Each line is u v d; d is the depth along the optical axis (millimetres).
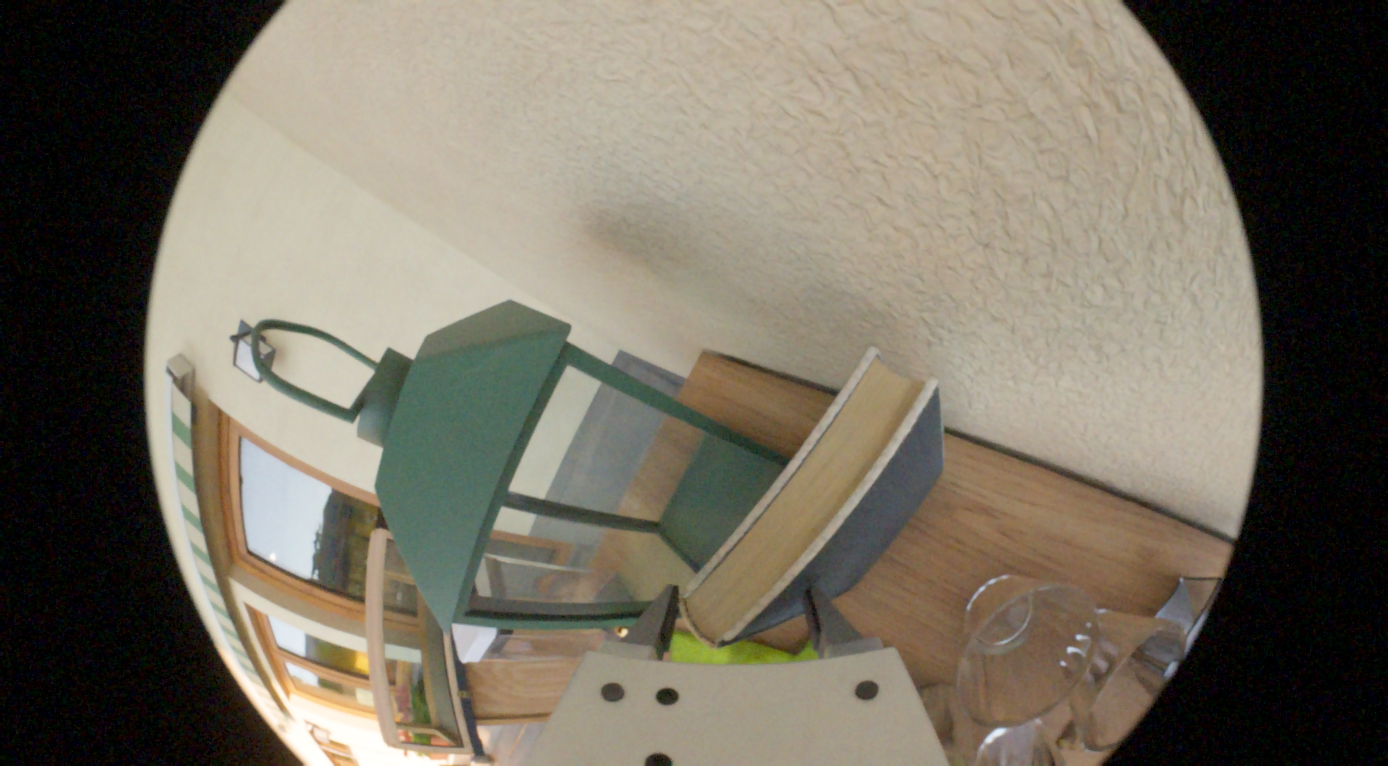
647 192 158
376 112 144
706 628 112
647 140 117
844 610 230
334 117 159
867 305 157
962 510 208
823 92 65
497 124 137
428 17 53
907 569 215
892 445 100
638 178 148
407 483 105
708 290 257
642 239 221
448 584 100
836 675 61
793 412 350
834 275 149
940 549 206
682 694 61
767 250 160
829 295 169
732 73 71
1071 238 51
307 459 697
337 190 607
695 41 64
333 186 588
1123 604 65
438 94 114
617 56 76
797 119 78
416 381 110
